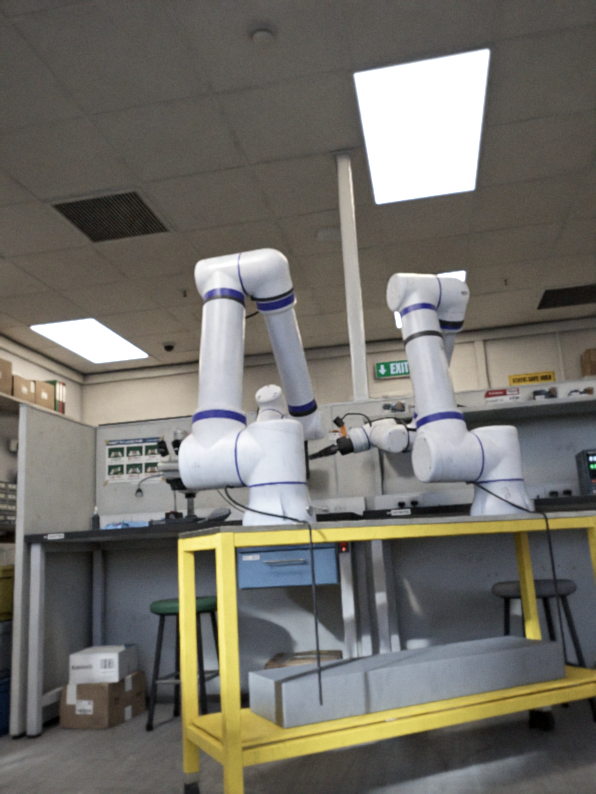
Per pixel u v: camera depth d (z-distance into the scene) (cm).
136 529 266.0
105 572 327.8
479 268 510.4
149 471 333.5
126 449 338.2
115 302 533.1
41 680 266.0
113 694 272.5
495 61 290.1
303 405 231.2
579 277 540.5
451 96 310.3
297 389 228.4
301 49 276.7
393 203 405.6
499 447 215.9
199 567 319.6
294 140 337.5
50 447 301.2
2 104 298.4
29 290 500.0
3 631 269.6
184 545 186.5
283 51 277.1
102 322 575.0
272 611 309.1
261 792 185.5
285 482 181.1
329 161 357.7
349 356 679.8
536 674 197.0
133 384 718.2
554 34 277.0
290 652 289.3
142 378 717.2
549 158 367.6
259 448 183.8
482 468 213.9
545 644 200.9
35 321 563.6
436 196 398.1
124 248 442.4
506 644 205.3
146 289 511.4
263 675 178.2
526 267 514.0
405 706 177.2
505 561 294.7
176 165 352.7
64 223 404.7
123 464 336.8
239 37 268.2
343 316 597.4
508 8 261.9
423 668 181.9
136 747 238.2
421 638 294.8
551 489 291.6
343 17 261.3
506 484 213.5
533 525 200.6
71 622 303.8
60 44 266.1
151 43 268.5
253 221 416.5
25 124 312.8
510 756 203.1
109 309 547.1
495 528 194.5
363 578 298.3
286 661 264.3
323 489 316.1
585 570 288.0
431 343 227.6
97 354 659.8
